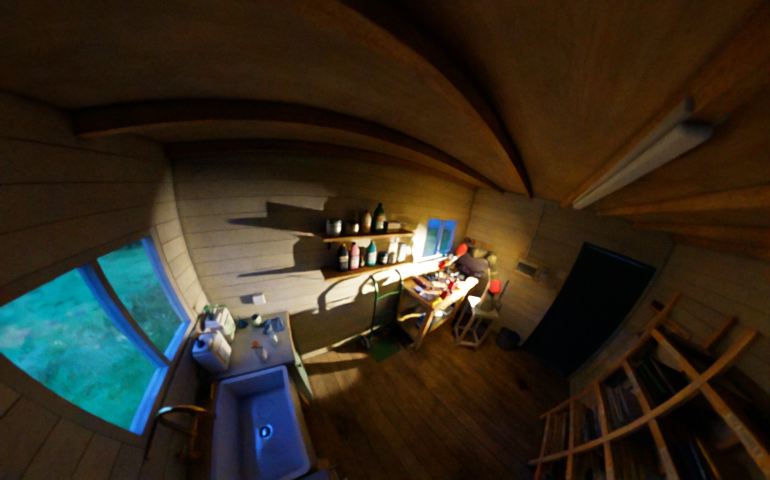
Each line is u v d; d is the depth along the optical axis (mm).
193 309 534
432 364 1643
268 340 834
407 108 412
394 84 289
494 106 289
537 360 1505
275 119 354
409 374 1501
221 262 725
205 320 577
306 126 437
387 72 244
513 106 257
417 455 699
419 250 1947
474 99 249
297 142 738
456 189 1976
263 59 154
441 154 868
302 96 323
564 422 507
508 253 1999
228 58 119
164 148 301
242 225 755
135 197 206
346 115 482
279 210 876
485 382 1342
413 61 158
